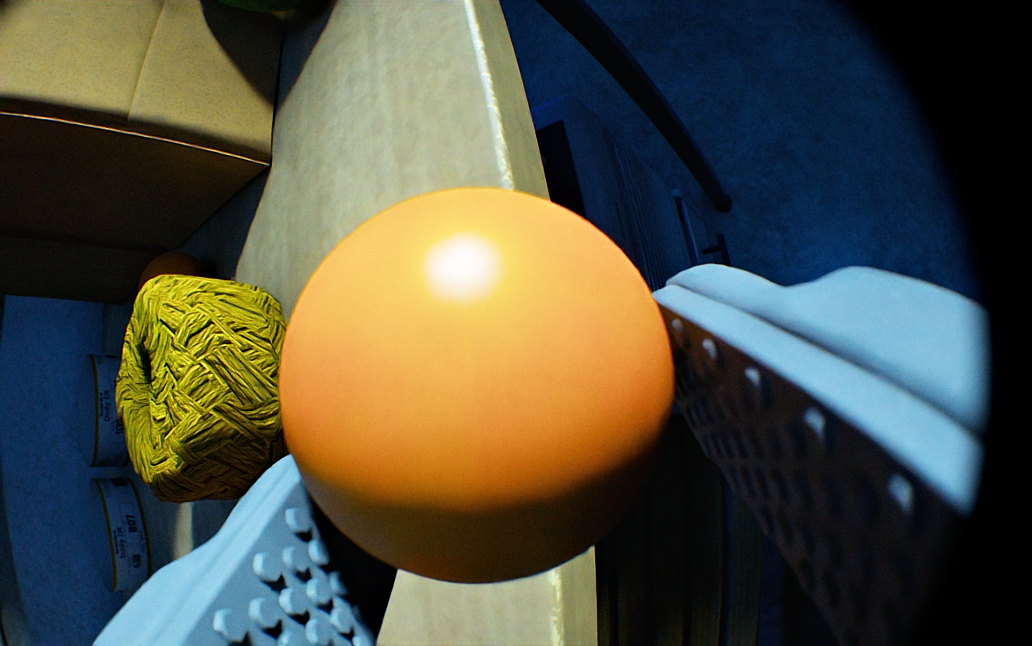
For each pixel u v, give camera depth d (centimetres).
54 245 27.9
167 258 23.5
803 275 70.8
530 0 110.6
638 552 69.8
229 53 20.7
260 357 17.1
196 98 19.4
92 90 15.6
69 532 41.6
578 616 12.3
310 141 20.1
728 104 78.5
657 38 87.7
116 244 30.1
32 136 15.5
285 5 19.7
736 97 77.1
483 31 14.4
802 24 62.9
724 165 80.6
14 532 36.7
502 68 14.7
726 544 78.4
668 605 65.3
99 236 26.1
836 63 59.5
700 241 74.6
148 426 16.0
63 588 39.3
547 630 11.8
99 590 42.4
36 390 41.7
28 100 13.3
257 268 22.3
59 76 14.3
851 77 57.8
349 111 18.4
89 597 41.3
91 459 38.9
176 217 26.4
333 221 18.5
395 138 16.5
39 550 38.4
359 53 18.3
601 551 74.1
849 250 63.9
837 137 62.9
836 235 65.6
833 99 62.0
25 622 34.7
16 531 36.9
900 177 54.1
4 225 21.2
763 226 75.9
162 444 15.2
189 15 18.9
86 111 15.4
